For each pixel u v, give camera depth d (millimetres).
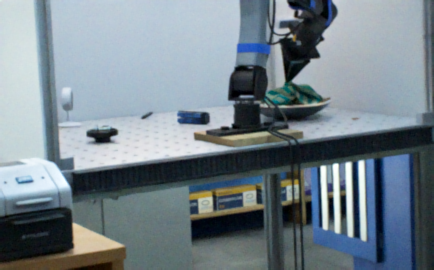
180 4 3213
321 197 4714
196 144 2516
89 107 3100
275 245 3394
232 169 2391
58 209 1448
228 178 2435
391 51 2857
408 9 2780
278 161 2452
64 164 2229
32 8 2173
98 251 1455
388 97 2889
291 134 2510
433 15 2668
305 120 2861
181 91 3241
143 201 3658
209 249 5299
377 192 4349
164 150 2446
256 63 2526
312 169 4720
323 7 2812
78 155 2432
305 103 2876
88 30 3077
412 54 2784
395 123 2716
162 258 3713
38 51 2178
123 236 3634
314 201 4732
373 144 2576
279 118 2909
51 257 1429
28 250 1425
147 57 3176
